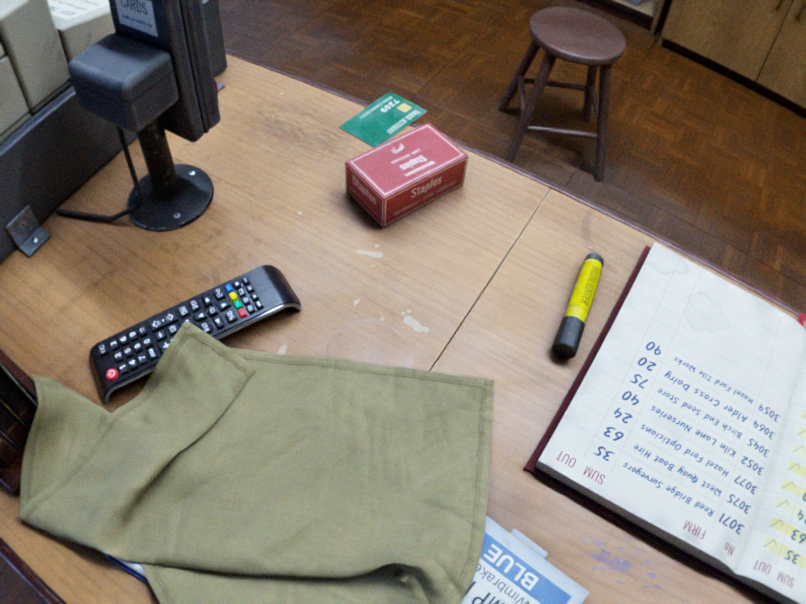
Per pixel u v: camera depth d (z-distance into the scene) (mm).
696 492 441
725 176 2077
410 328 530
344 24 2436
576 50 1651
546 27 1711
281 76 714
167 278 543
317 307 536
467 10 2558
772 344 520
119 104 436
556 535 439
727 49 2330
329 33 2391
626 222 616
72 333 505
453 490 446
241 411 477
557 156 2051
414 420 483
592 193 1965
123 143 499
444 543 415
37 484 422
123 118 448
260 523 421
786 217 1992
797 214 2008
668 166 2074
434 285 556
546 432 481
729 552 415
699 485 444
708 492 441
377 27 2433
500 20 2528
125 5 434
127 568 398
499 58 2356
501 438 480
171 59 457
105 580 394
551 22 1732
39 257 548
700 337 522
